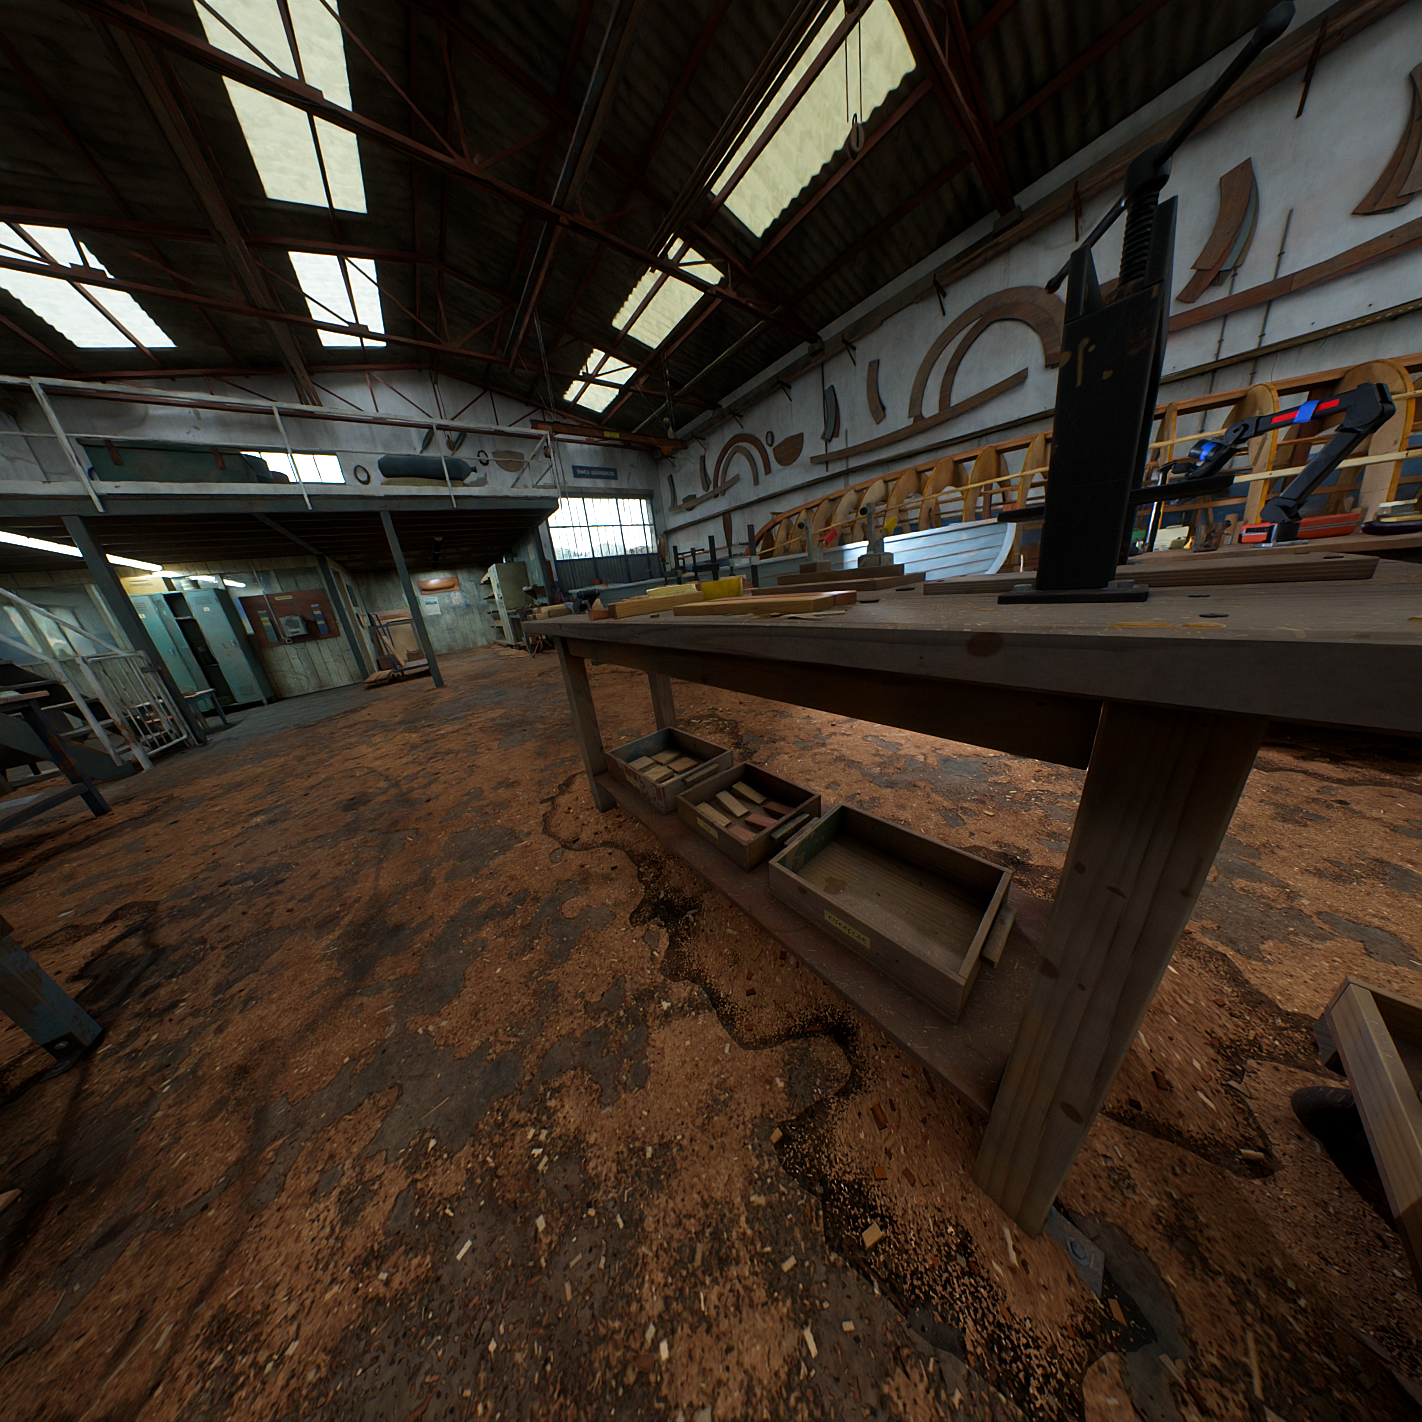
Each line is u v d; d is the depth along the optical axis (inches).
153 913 45.09
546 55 138.74
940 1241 16.33
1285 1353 12.52
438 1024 29.13
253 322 225.13
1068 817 42.69
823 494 317.00
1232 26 120.76
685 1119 22.07
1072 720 10.73
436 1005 30.69
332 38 124.98
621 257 223.80
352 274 216.70
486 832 55.84
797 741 73.62
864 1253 16.39
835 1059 24.10
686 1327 15.08
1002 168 162.75
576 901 40.83
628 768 47.68
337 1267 17.46
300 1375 14.63
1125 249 11.14
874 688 15.85
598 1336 15.07
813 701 18.77
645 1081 24.22
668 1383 13.87
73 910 47.13
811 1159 19.70
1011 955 22.39
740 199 189.67
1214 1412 11.81
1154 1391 12.34
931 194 178.02
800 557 106.28
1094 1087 12.03
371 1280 17.01
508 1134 22.15
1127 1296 14.23
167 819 72.29
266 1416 13.77
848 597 16.95
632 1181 19.68
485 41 130.39
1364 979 23.04
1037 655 8.13
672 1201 18.80
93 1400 14.25
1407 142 107.14
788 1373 13.79
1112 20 122.51
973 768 55.79
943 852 27.96
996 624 8.79
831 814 33.73
